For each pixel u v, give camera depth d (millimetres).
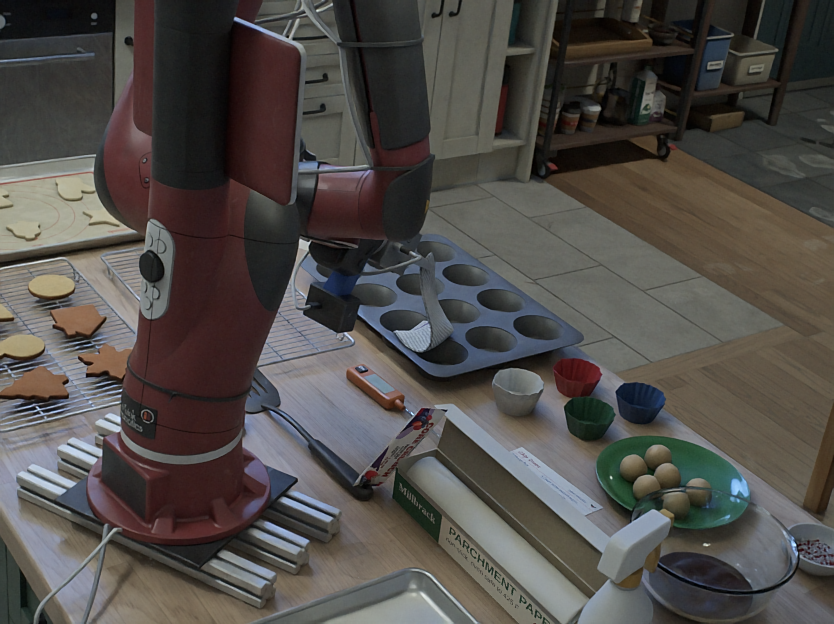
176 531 1452
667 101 5993
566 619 1389
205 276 1369
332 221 1573
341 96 4373
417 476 1586
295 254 1423
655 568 1325
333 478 1652
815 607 1534
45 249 2077
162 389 1405
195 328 1384
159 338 1389
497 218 4716
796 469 3480
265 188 1307
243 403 1461
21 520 1511
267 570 1436
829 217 5082
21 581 1623
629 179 5199
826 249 4802
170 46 1261
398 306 2003
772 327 4198
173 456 1436
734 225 4905
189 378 1398
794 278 4547
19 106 3611
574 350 2014
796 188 5319
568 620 1388
